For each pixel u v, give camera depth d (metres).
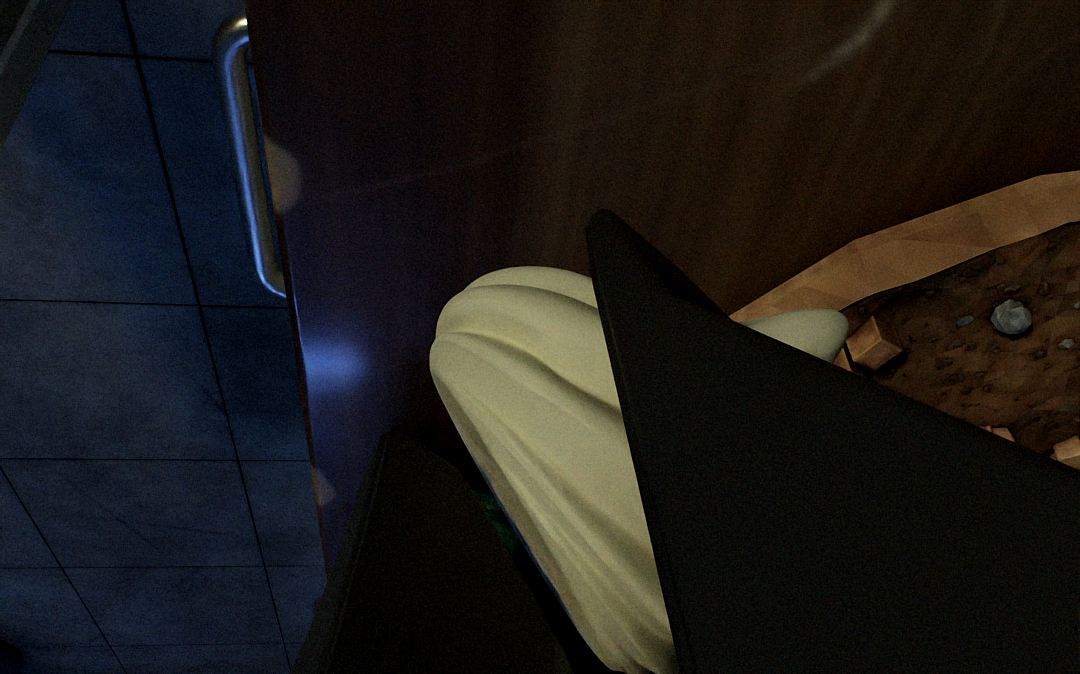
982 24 0.165
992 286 0.192
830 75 0.171
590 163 0.183
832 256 0.207
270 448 1.604
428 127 0.174
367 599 0.094
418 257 0.200
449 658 0.096
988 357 0.206
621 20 0.159
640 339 0.073
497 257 0.201
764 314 0.213
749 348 0.059
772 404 0.054
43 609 2.016
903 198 0.196
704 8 0.159
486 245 0.198
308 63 0.162
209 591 2.003
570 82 0.168
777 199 0.194
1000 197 0.194
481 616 0.104
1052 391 0.209
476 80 0.167
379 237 0.194
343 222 0.190
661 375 0.067
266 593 2.029
